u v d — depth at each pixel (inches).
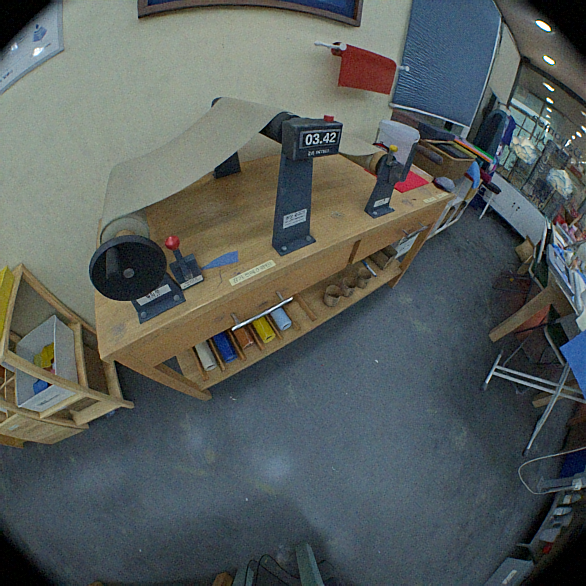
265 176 28.79
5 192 9.70
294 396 42.04
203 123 17.97
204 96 20.34
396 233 29.54
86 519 17.32
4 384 15.66
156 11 6.73
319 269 24.32
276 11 12.95
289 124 10.42
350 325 51.57
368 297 56.29
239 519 26.97
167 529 22.87
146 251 11.34
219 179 28.16
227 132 14.89
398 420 39.19
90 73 9.01
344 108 32.03
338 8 13.71
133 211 12.05
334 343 48.89
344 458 35.09
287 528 26.44
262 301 22.49
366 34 19.15
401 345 49.02
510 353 47.19
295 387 43.09
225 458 34.09
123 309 16.19
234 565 19.99
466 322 53.18
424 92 33.56
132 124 17.81
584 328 14.15
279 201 16.56
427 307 55.47
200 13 9.91
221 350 36.63
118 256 9.44
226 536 24.29
